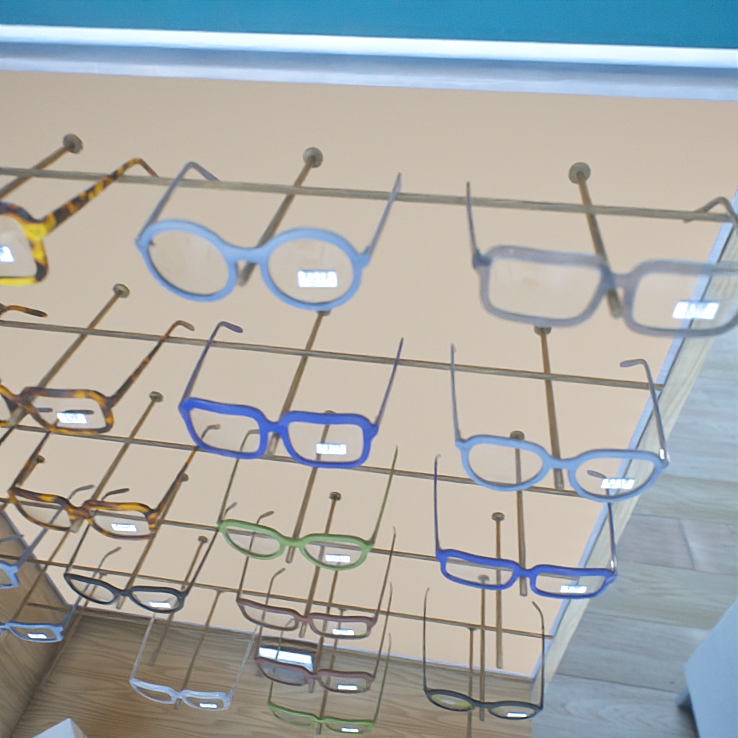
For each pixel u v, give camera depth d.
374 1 0.372
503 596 0.794
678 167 0.404
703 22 0.353
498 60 0.420
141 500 0.778
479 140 0.412
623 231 0.439
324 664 1.003
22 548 0.908
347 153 0.433
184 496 0.756
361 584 0.831
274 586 0.874
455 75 0.393
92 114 0.443
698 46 0.362
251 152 0.444
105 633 1.044
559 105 0.390
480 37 0.376
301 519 0.517
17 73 0.432
